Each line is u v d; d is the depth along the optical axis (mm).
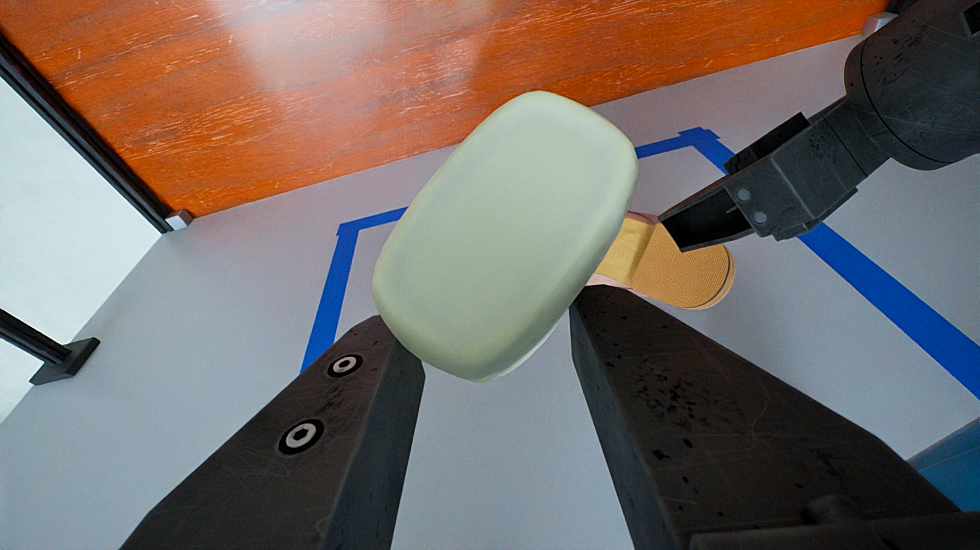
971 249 312
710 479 52
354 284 479
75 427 418
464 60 606
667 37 609
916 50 118
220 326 484
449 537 258
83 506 343
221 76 588
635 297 97
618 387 70
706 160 485
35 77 554
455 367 78
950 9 110
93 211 1065
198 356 453
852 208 373
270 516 58
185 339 483
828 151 130
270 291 512
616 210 80
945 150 126
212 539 56
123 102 598
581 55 616
